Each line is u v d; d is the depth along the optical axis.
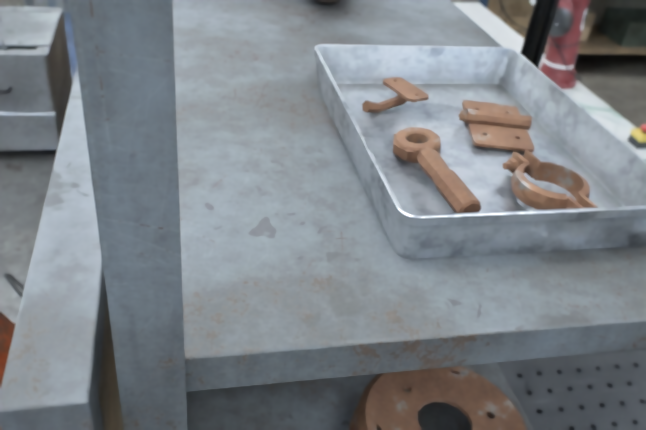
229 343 0.364
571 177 0.524
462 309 0.405
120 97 0.254
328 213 0.478
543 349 0.411
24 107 1.684
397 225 0.431
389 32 0.816
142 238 0.296
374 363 0.387
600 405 1.441
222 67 0.678
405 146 0.534
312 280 0.415
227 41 0.740
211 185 0.494
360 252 0.443
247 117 0.591
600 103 2.821
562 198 0.486
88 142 0.263
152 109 0.260
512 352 0.407
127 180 0.277
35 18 1.798
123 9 0.235
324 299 0.401
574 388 1.464
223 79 0.654
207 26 0.774
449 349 0.393
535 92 0.646
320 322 0.384
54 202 0.458
